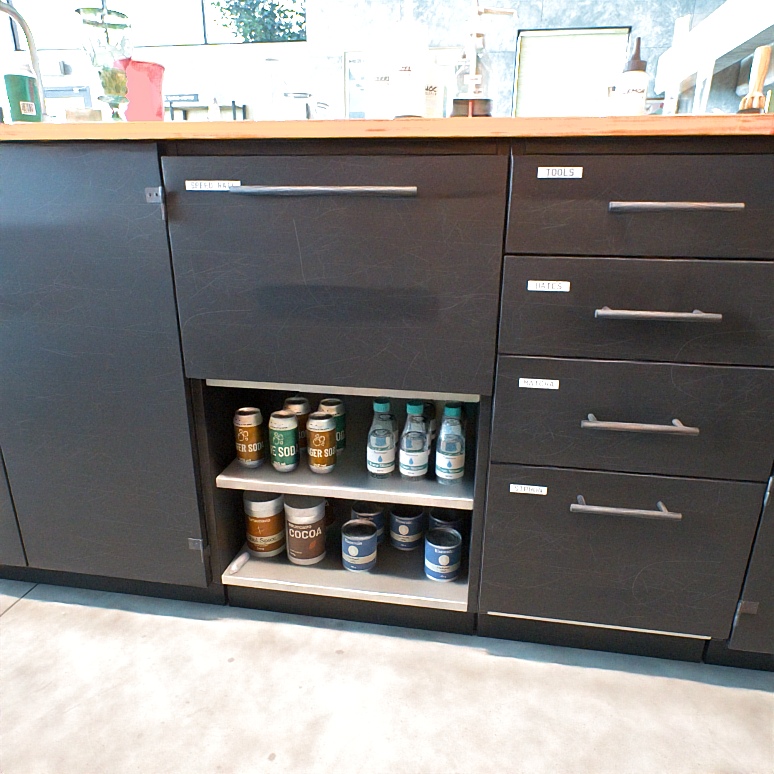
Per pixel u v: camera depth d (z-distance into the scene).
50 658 1.095
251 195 0.878
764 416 0.862
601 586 1.000
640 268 0.823
